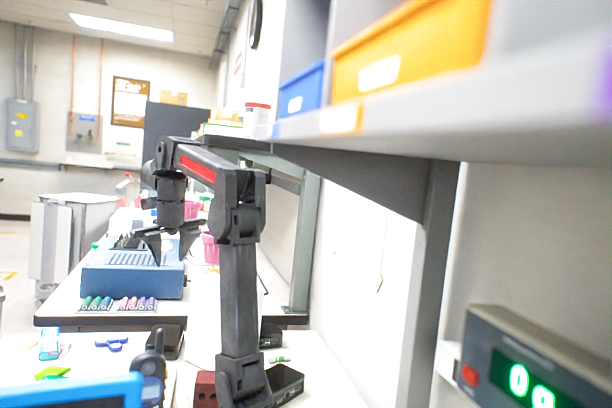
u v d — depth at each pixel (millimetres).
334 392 953
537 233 542
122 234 1702
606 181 463
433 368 691
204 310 983
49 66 6566
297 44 591
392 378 859
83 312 1234
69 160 6646
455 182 662
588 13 180
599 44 108
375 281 957
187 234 999
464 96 156
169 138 893
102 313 1246
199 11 4753
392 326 871
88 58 6673
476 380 421
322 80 404
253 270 768
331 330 1199
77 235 3389
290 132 410
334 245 1214
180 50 6839
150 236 927
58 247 3317
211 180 792
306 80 448
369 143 338
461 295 672
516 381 375
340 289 1155
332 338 1187
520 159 371
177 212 947
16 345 1028
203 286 983
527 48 175
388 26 269
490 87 143
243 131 1379
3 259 4744
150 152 4387
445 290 711
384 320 905
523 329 384
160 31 5795
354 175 637
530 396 360
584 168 445
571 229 498
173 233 966
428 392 694
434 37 219
